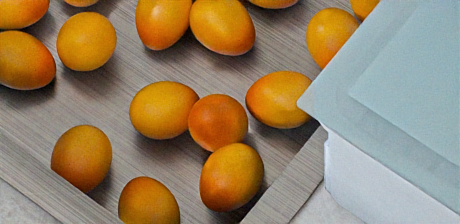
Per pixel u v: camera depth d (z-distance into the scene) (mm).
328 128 732
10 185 859
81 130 1019
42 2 1080
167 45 1078
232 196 999
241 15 1063
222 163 1002
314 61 1087
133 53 1095
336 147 769
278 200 848
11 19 1077
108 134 1063
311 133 1058
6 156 867
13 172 862
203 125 1007
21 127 1068
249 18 1071
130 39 1101
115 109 1072
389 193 770
